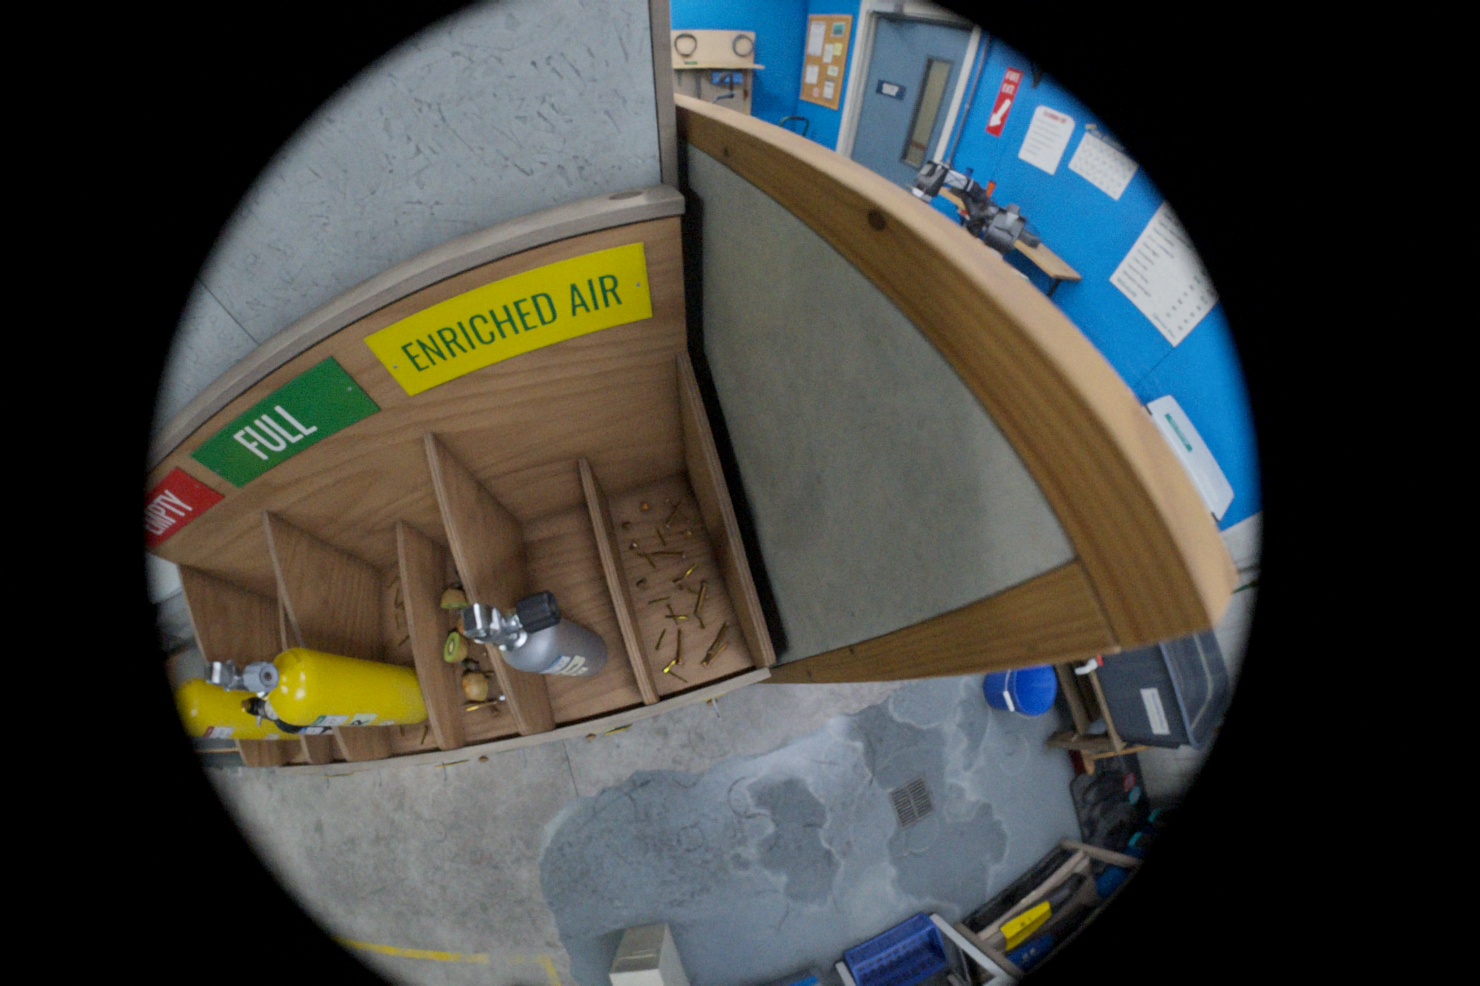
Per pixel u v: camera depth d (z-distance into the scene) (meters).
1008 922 0.791
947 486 0.156
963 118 1.092
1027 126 0.853
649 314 0.419
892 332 0.159
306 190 0.172
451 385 0.401
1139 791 0.925
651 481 0.766
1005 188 1.146
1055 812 1.104
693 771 1.339
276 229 0.181
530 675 0.549
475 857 1.126
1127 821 0.976
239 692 0.373
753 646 0.573
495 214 0.292
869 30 1.171
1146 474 0.067
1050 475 0.101
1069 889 0.795
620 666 0.618
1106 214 0.773
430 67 0.145
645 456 0.683
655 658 0.624
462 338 0.352
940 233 0.118
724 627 0.639
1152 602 0.068
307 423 0.332
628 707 0.588
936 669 0.195
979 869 1.048
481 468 0.553
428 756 0.513
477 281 0.307
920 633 0.206
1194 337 0.645
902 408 0.172
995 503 0.130
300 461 0.372
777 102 2.095
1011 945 0.734
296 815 1.057
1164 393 0.843
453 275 0.290
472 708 0.553
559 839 1.195
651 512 0.744
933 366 0.142
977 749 1.302
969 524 0.148
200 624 0.378
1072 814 1.079
